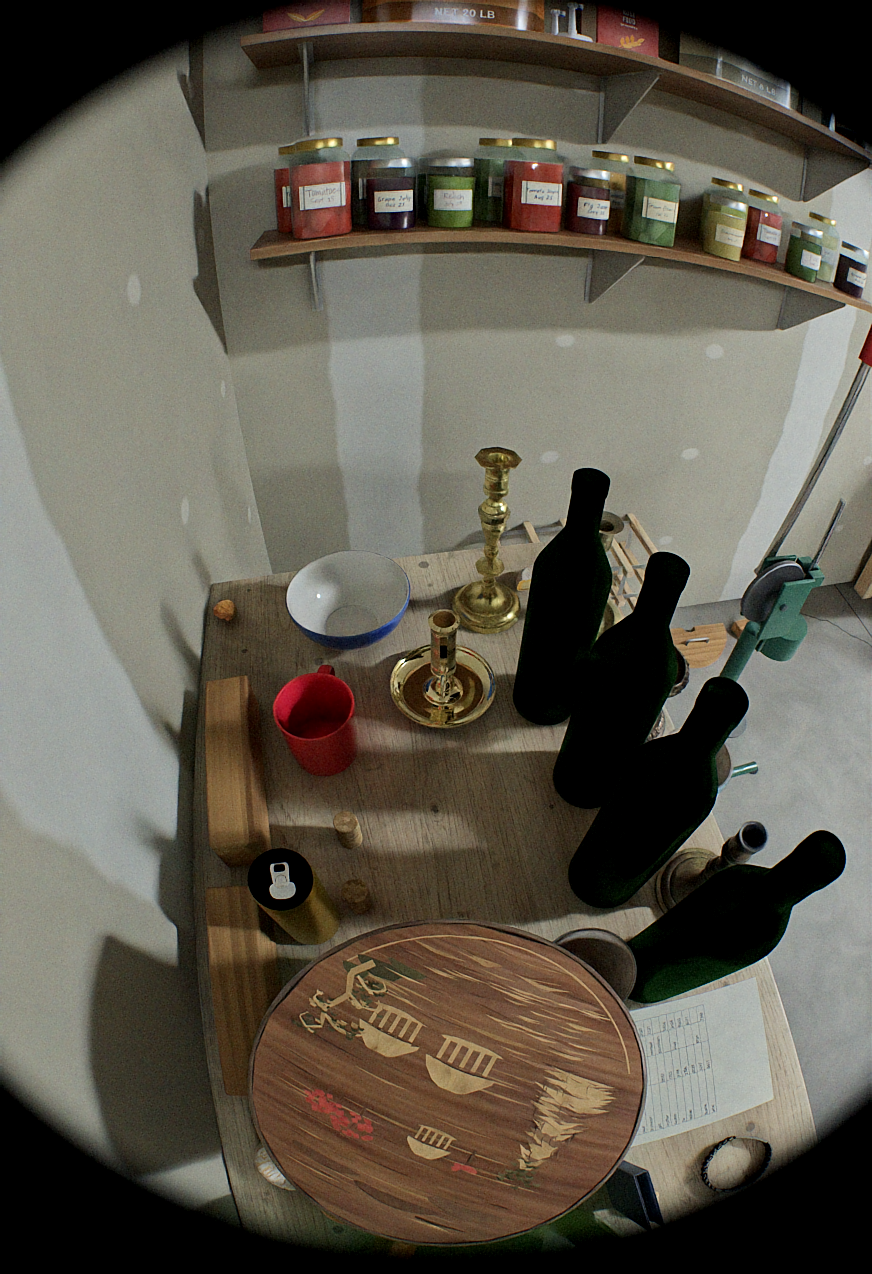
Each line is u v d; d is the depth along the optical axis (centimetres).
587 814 56.9
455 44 53.0
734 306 110.2
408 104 70.5
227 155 71.2
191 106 55.0
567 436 132.6
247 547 113.9
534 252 97.8
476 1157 16.6
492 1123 17.9
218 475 91.3
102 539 42.7
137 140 38.9
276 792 58.2
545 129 77.0
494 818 56.8
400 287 99.7
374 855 53.8
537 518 149.7
